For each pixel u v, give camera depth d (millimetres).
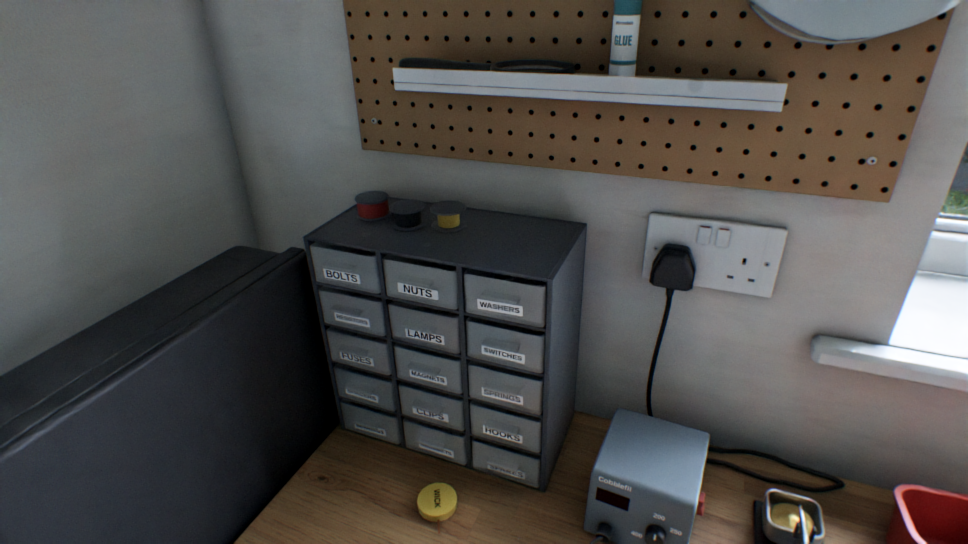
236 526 647
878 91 492
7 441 416
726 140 559
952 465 644
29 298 616
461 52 623
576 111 604
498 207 722
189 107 765
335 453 738
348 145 770
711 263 637
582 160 626
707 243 626
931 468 655
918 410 630
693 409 747
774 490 626
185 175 777
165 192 752
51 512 443
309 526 640
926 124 509
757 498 659
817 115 519
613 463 604
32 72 583
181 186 774
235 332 598
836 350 605
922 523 596
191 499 577
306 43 722
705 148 570
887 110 496
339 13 685
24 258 605
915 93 483
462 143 674
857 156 521
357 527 638
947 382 571
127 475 502
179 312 572
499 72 517
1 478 404
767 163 554
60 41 603
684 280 628
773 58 512
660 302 694
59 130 617
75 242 652
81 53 625
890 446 663
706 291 664
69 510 456
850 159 524
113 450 485
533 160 648
